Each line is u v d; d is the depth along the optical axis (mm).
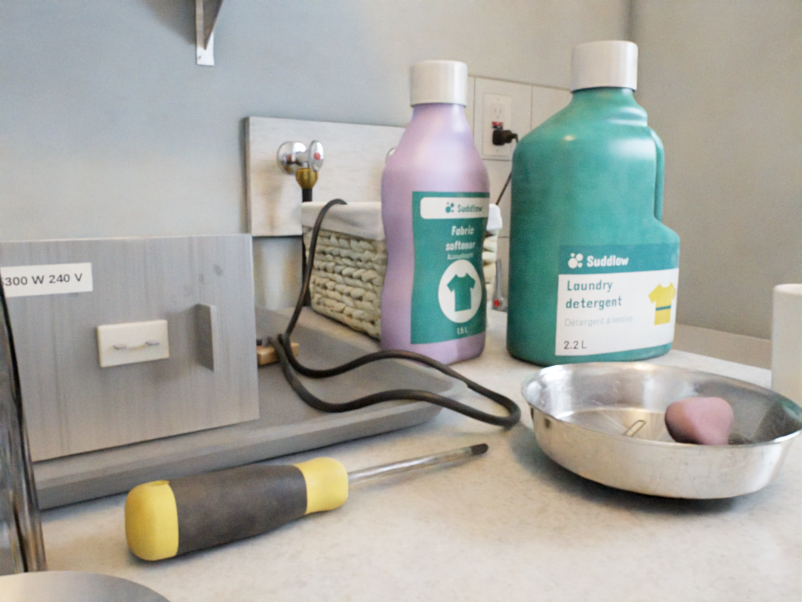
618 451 307
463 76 566
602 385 431
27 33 803
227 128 961
